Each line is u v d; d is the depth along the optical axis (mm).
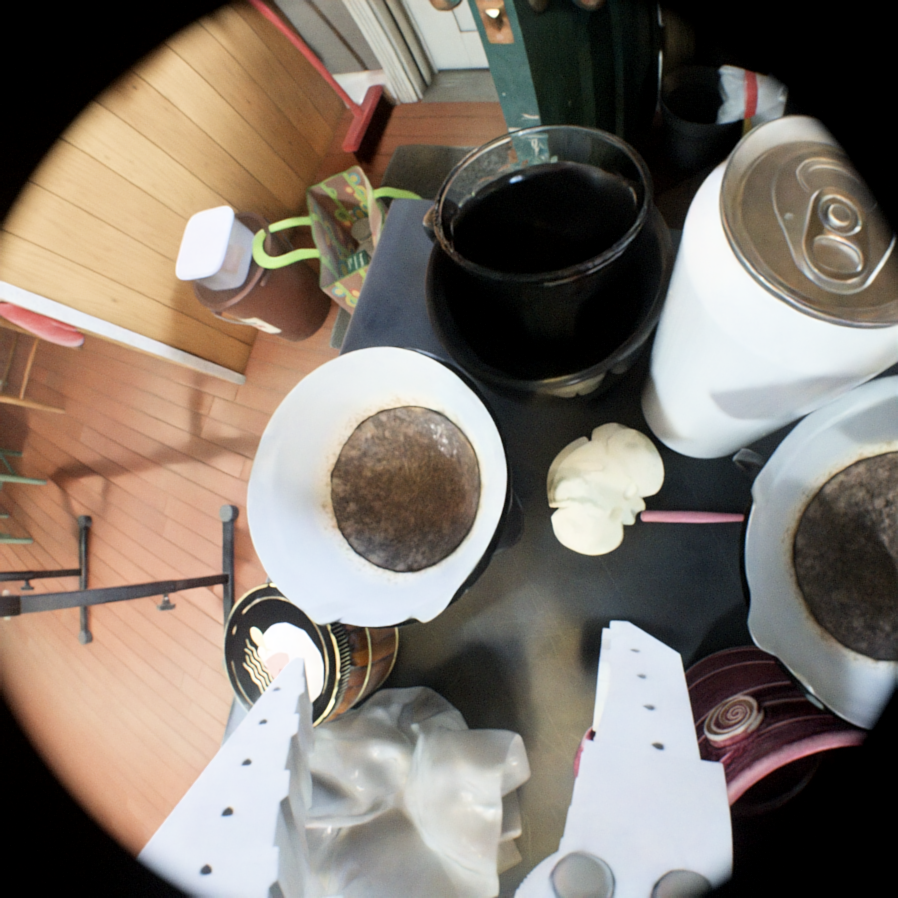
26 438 2084
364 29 1172
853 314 79
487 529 169
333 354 1429
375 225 1167
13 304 872
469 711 254
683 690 76
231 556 1440
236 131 1209
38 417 2056
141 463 1697
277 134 1342
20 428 2125
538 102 431
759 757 123
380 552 208
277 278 1194
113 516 1728
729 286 92
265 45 1163
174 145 1060
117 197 981
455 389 177
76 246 934
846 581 154
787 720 134
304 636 217
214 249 1057
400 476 225
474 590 261
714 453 205
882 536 150
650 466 224
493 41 367
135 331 1148
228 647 232
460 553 186
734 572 216
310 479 211
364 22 1143
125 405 1780
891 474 143
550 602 246
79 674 1726
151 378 1737
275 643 222
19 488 2062
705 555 222
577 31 476
